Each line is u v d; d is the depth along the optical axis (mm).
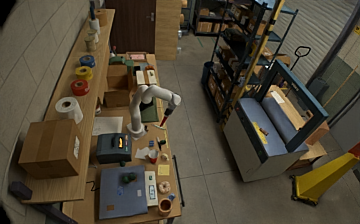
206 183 2370
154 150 1448
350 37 2741
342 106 3033
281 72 1924
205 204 2189
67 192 690
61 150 652
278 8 1620
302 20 3634
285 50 4223
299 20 3711
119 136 1423
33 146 638
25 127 754
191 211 2109
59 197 671
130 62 2104
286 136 2057
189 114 3141
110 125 1653
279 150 1905
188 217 2059
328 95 3298
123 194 1227
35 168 631
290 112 2801
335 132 3283
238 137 2413
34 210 738
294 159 2124
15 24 648
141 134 1606
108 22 1749
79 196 690
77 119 902
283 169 2326
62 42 1210
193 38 5119
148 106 1855
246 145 2235
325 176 1975
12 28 629
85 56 1226
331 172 1910
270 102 2427
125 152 1357
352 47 2735
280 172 2400
